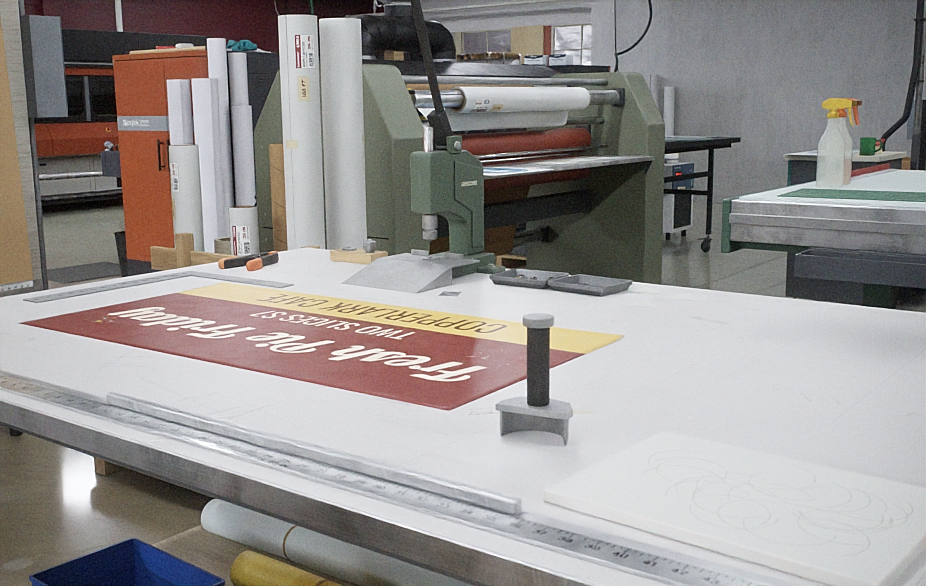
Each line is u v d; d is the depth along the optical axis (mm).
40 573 1933
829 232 2981
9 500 3257
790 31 11435
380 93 3622
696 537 841
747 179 11994
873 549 804
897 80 10833
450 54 8337
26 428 1267
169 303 1909
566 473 1012
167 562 2006
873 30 10903
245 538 2243
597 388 1309
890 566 775
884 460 1036
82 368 1445
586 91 4800
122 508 3179
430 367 1422
